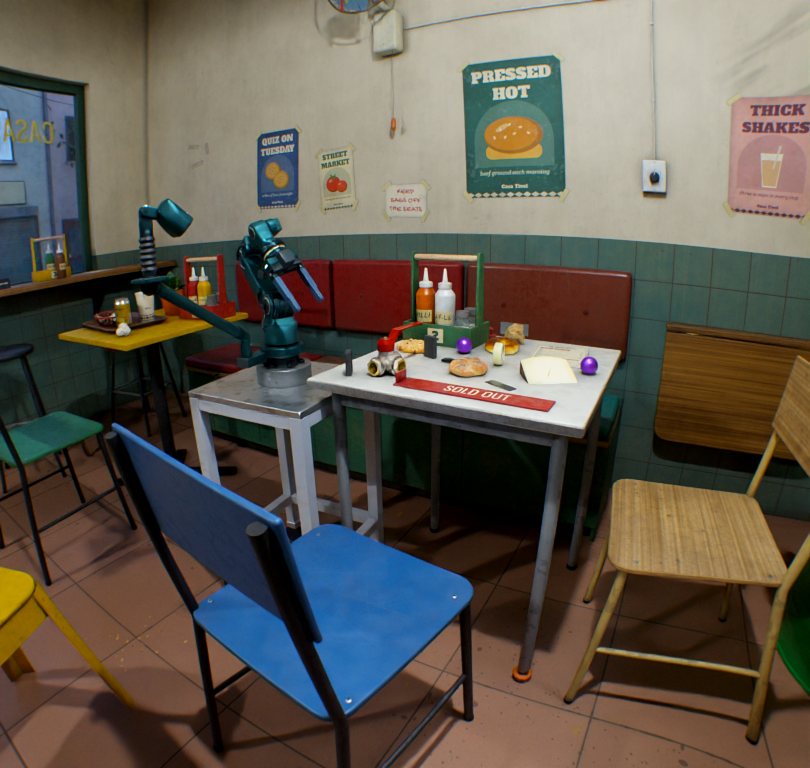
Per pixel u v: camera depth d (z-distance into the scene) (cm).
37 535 134.4
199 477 50.7
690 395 167.1
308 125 228.7
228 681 89.3
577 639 122.7
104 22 244.0
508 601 141.0
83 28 234.4
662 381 171.5
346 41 204.9
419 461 193.0
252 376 135.8
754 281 152.0
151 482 62.5
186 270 198.5
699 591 133.6
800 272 142.2
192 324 186.0
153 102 282.5
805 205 135.4
